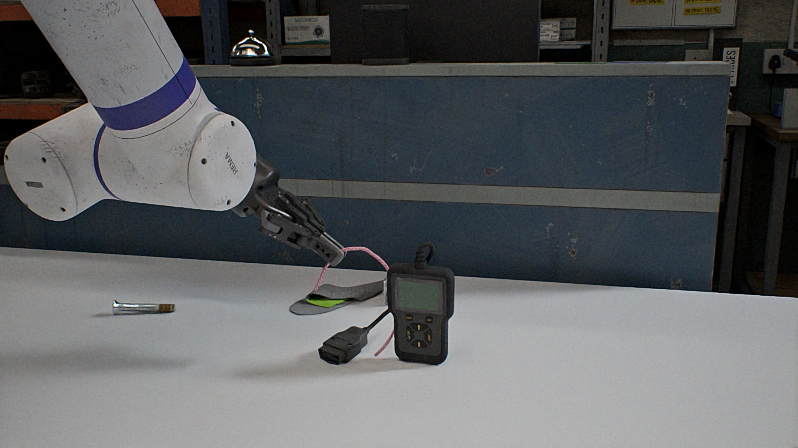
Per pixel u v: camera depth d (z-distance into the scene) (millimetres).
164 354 984
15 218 1543
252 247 1418
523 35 1372
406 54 1328
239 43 1348
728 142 2916
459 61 1413
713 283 3354
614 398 845
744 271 3482
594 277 1264
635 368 920
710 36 3308
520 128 1236
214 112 755
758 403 828
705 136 1167
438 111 1265
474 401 843
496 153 1256
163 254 1472
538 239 1273
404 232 1332
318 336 1035
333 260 932
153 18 675
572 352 969
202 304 1168
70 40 642
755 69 3314
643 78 1169
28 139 780
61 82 4234
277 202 922
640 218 1222
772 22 3253
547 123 1223
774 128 2776
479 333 1036
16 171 804
